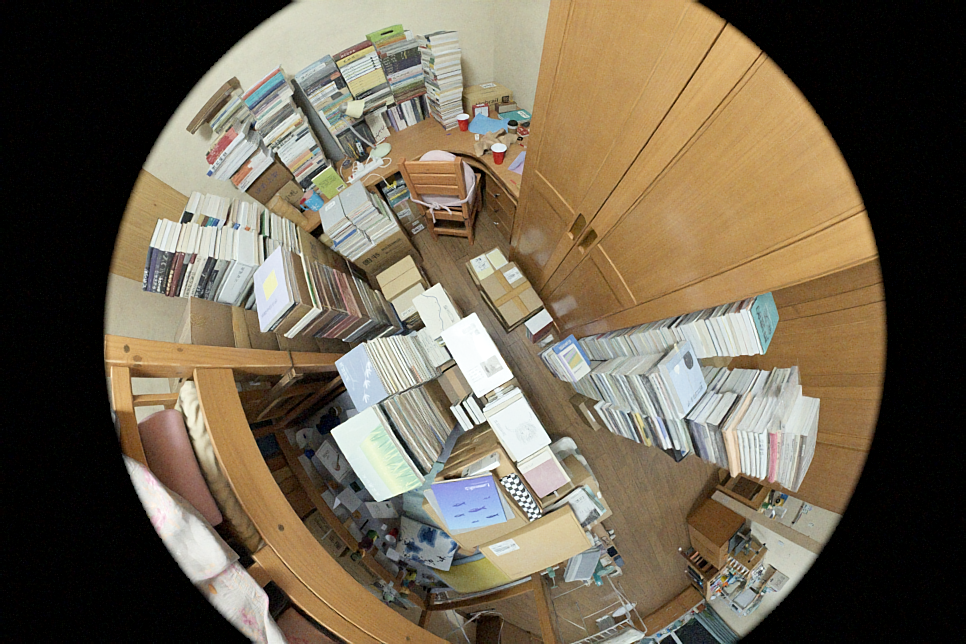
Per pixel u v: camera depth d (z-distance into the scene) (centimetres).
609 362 109.8
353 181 98.9
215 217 32.8
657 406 68.9
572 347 120.2
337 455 121.8
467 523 58.5
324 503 109.1
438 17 35.1
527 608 138.6
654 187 34.7
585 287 90.7
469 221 140.6
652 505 154.8
